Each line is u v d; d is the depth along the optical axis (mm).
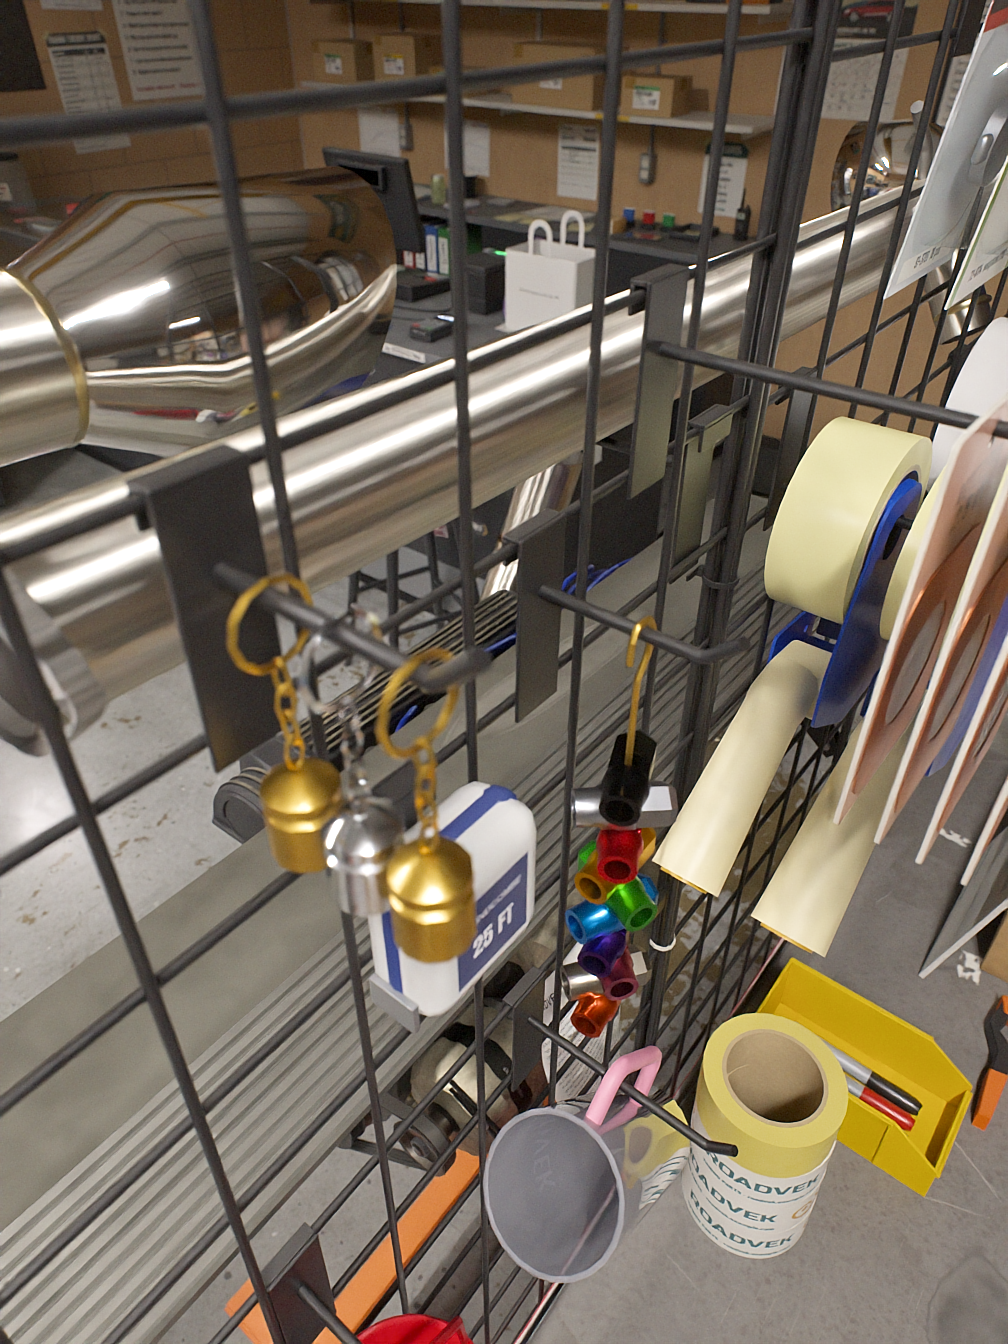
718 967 2125
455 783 733
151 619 286
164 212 354
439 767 749
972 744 338
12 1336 435
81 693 250
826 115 3534
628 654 359
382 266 412
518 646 388
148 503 223
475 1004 496
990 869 1091
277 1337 451
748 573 984
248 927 624
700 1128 786
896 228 550
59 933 2200
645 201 4120
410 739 780
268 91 4915
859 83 3425
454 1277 1630
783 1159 725
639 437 401
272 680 279
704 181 3922
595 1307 800
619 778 394
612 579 991
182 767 2651
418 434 363
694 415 3994
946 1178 886
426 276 3066
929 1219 857
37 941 2183
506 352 312
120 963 605
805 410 546
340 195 409
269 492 316
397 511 358
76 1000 584
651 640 356
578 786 717
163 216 353
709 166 366
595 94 3745
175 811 2513
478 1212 1712
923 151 771
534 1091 990
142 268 346
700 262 385
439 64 4306
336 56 4414
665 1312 798
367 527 348
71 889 2303
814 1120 731
